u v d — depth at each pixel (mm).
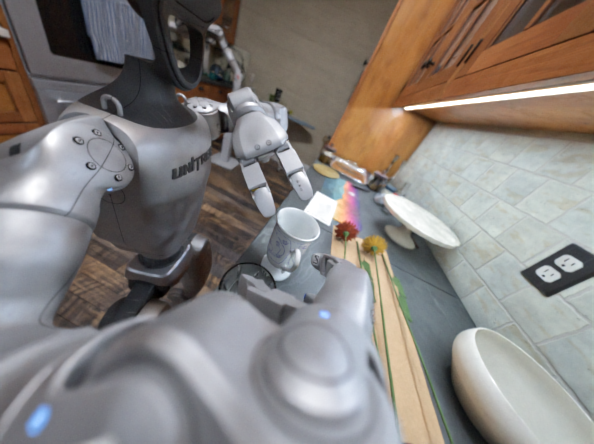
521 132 603
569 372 311
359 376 56
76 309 843
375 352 81
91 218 158
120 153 193
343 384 51
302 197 238
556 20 293
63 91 1187
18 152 143
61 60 1115
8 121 1058
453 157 869
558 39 272
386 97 1215
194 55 266
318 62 2542
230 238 1518
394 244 652
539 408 298
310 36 2439
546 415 291
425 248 724
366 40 2299
